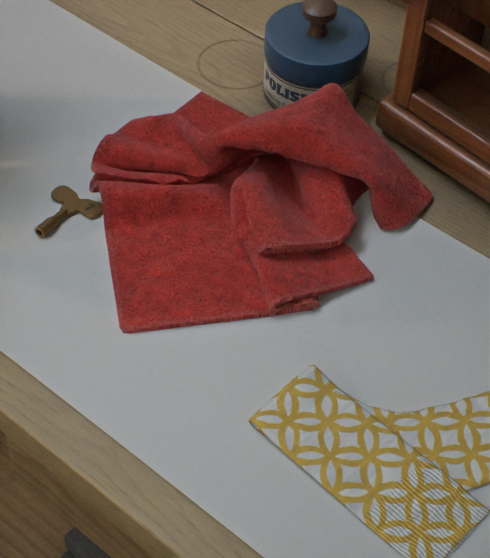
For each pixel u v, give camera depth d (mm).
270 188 821
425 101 851
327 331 773
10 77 935
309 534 674
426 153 866
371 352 762
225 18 998
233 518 680
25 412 726
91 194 851
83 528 808
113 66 948
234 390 740
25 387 739
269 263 787
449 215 848
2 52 956
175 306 778
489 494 695
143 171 852
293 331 772
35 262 806
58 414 726
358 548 669
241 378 746
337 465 700
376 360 758
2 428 744
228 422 723
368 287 799
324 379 740
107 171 830
